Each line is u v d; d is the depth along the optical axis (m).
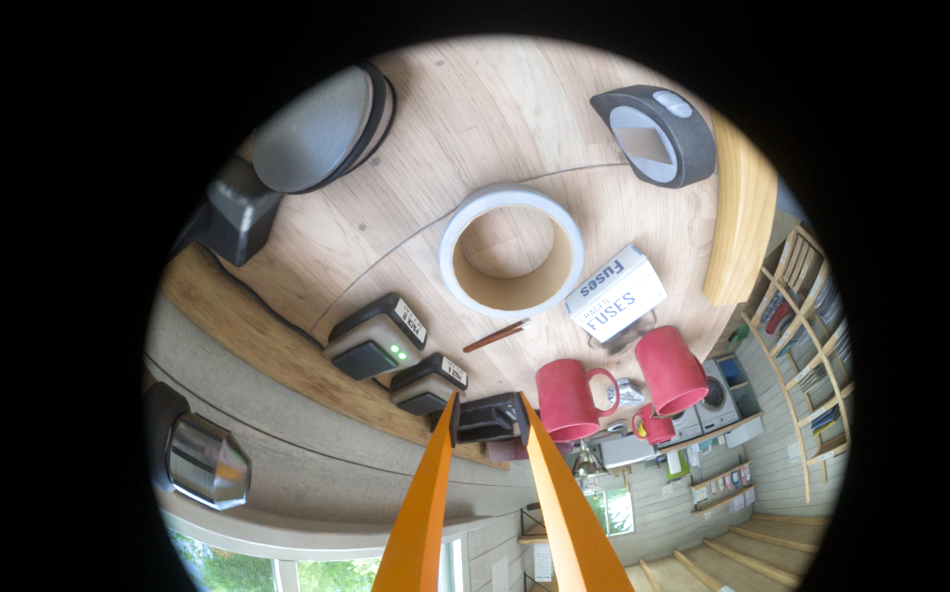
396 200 0.094
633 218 0.104
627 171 0.070
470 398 0.375
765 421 0.992
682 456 1.584
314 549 0.114
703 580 0.671
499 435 0.432
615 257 0.137
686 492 1.671
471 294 0.135
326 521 0.182
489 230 0.126
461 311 0.200
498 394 0.365
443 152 0.069
